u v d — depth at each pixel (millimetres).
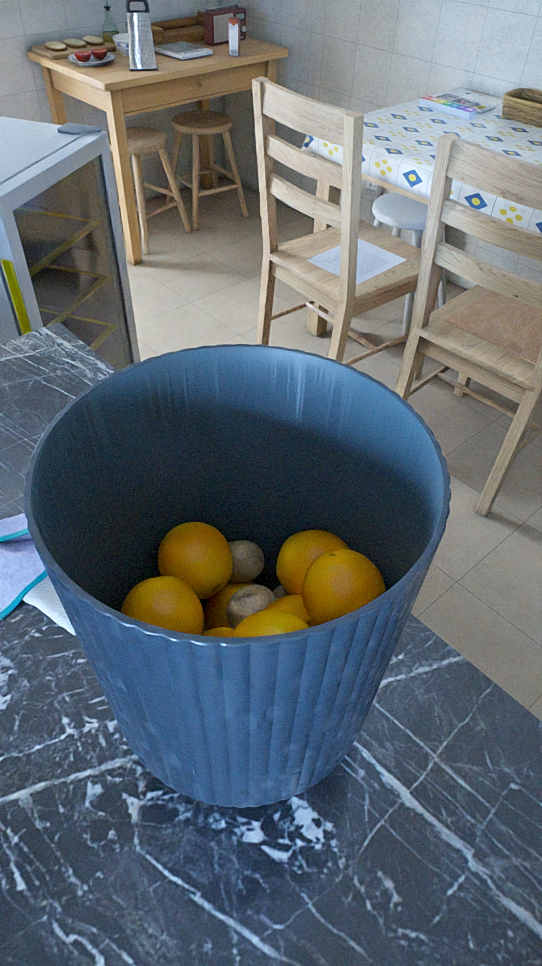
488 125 2099
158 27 2986
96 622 324
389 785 550
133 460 496
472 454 2077
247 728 373
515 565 1761
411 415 418
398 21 2508
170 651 307
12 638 643
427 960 465
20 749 566
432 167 1801
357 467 497
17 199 1404
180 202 3079
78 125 1662
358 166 1585
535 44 2181
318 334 2553
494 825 529
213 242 3127
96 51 2554
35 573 684
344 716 419
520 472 2022
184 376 476
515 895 494
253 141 3427
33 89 2802
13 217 1407
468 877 502
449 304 1858
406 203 2393
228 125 3018
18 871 499
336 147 1993
